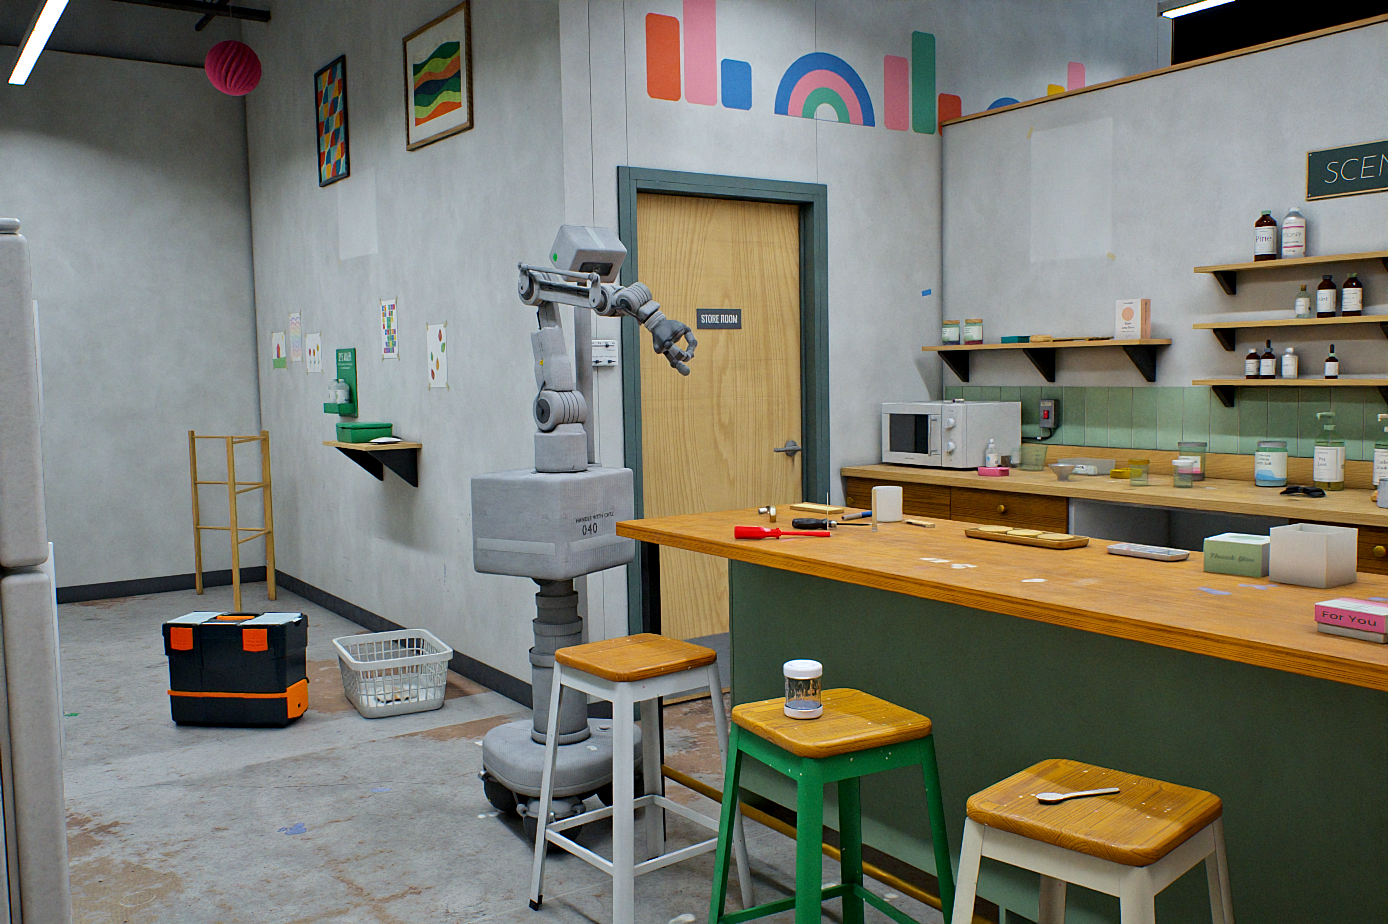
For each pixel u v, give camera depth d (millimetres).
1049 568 2493
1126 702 2453
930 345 5421
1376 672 1684
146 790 3949
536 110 4467
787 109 4884
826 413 5080
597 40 4375
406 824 3609
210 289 7637
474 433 5103
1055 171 4891
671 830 3523
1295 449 4137
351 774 4068
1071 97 4805
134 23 7385
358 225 6113
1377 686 1685
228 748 4378
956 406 4837
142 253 7401
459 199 5081
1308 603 2092
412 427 5679
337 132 6262
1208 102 4325
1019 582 2342
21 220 7024
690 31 4598
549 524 3307
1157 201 4518
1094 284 4771
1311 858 2152
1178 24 7152
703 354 4809
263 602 7176
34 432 1385
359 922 2971
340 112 6205
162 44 7480
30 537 1387
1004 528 2942
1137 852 1702
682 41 4582
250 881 3224
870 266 5189
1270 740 2202
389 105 5665
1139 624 1997
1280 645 1799
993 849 1866
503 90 4679
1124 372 4683
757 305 4948
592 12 4357
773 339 5005
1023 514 4383
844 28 5031
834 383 5111
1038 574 2426
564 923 2945
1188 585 2278
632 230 4490
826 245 5027
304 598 7279
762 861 3290
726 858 2499
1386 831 2041
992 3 5522
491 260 4862
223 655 4588
